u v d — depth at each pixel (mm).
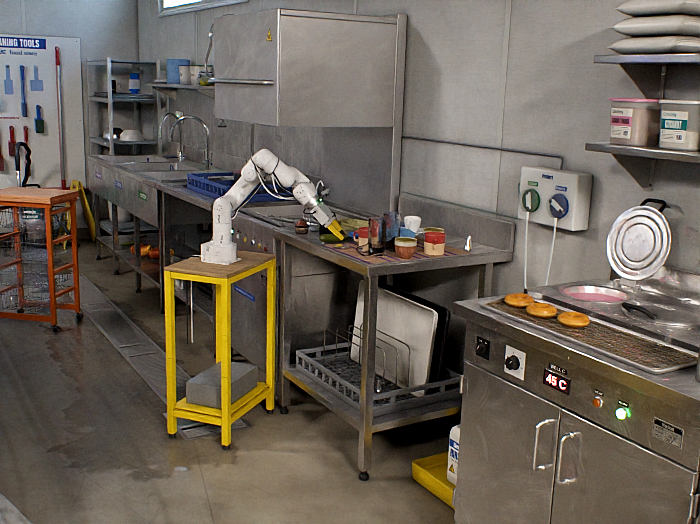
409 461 3397
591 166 2935
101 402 3909
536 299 2540
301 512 2968
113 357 4540
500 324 2340
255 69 3738
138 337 4904
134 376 4262
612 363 2001
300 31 3556
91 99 7330
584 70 2925
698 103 2334
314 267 3841
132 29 7608
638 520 1998
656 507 1947
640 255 2632
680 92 2586
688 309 2352
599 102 2877
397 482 3215
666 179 2660
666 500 1919
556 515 2251
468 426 2566
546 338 2185
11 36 7080
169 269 3371
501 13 3279
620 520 2049
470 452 2569
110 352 4621
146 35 7427
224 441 3440
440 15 3626
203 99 6286
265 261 3592
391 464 3365
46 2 7180
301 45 3572
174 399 3512
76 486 3103
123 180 5865
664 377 1914
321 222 3370
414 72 3835
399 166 3996
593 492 2122
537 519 2321
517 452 2371
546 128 3115
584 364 2068
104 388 4086
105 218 7703
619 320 2303
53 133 7425
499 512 2468
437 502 3070
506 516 2440
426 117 3783
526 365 2308
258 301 3939
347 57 3702
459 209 3626
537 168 3067
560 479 2225
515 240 3322
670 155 2348
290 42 3543
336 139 4425
